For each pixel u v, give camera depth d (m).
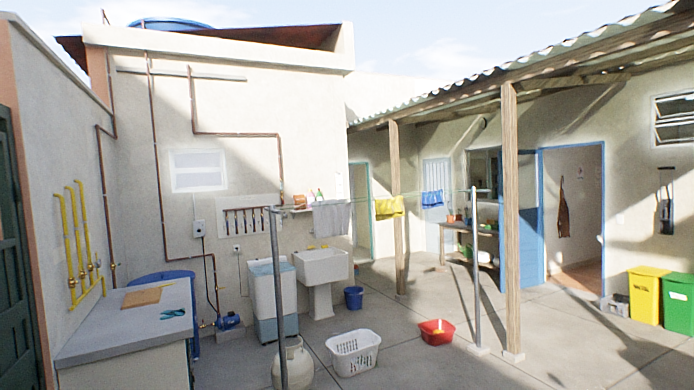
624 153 4.064
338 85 4.669
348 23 4.591
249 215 4.182
